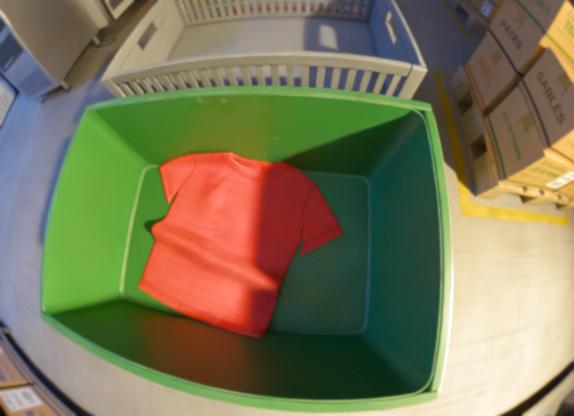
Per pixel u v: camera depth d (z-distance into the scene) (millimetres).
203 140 393
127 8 1101
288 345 327
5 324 548
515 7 326
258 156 433
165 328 319
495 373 542
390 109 292
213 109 320
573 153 340
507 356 557
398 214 337
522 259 667
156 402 559
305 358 287
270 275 397
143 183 471
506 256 677
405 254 303
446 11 1153
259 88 294
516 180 576
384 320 326
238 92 294
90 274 328
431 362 198
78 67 1079
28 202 787
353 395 197
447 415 514
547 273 636
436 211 246
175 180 466
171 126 357
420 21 1071
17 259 693
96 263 345
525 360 531
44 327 603
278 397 192
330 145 384
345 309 394
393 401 184
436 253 236
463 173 774
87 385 545
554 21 177
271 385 214
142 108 313
